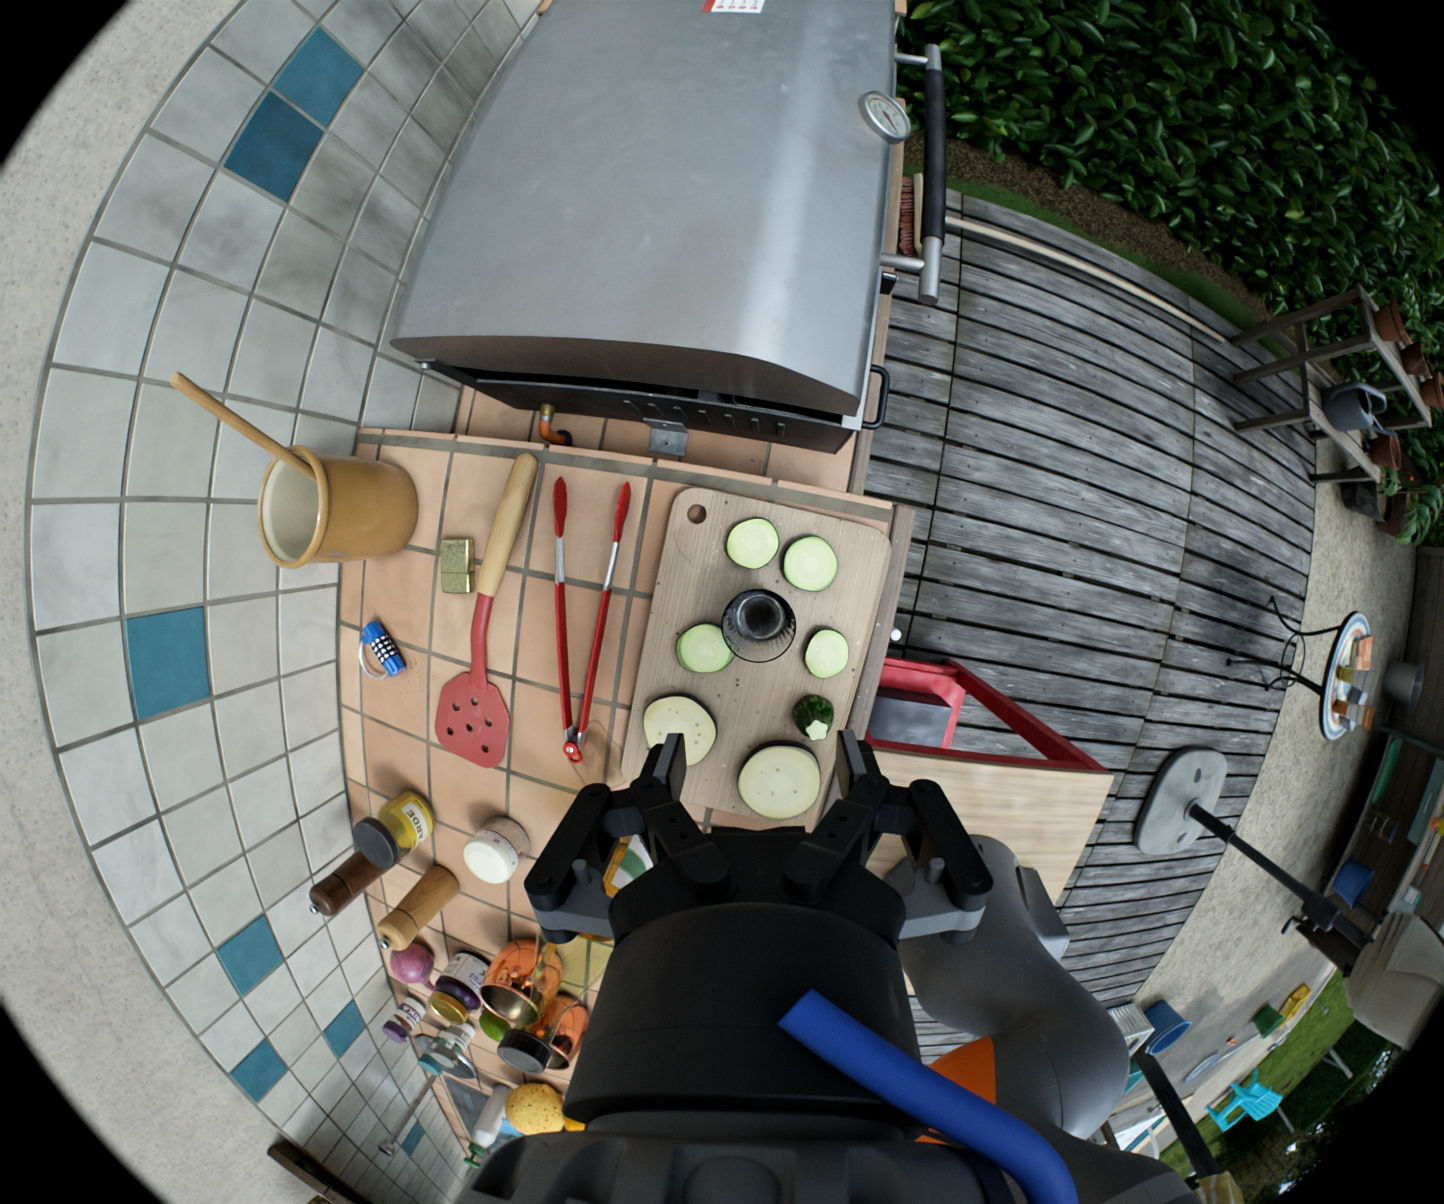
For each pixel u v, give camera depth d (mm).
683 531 437
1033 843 584
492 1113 515
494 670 489
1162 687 1252
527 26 405
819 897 117
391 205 393
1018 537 1268
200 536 290
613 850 168
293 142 223
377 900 557
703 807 479
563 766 491
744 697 446
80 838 126
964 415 1253
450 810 515
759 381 377
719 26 285
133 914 159
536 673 483
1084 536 1244
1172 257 1089
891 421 1277
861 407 456
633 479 454
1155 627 1239
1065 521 1247
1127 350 1167
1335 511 1060
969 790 586
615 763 484
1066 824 576
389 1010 565
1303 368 724
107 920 130
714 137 303
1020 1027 305
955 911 111
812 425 479
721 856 127
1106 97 658
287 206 262
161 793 237
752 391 410
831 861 122
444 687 490
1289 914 1218
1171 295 1105
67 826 121
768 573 433
